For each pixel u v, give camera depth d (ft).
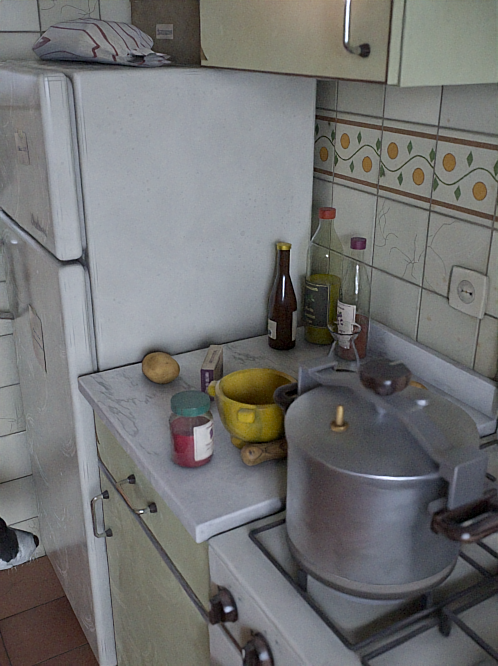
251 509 3.331
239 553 3.131
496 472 3.716
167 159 4.473
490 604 2.858
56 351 4.857
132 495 4.283
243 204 4.863
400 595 2.695
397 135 4.430
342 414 2.668
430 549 2.652
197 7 4.590
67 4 5.614
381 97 4.487
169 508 3.729
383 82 2.923
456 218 4.145
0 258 6.020
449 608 2.838
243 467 3.632
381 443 2.595
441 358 4.388
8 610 6.576
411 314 4.636
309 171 5.045
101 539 5.219
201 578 3.511
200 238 4.784
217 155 4.639
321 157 5.156
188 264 4.805
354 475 2.498
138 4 5.460
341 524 2.619
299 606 2.844
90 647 6.185
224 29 3.938
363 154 4.743
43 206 4.397
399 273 4.661
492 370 4.124
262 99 4.666
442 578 2.768
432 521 2.419
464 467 2.389
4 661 6.044
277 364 4.756
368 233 4.857
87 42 4.578
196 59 4.739
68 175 4.194
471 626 2.752
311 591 2.921
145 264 4.644
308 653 2.630
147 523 4.126
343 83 4.781
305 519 2.750
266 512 3.388
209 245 4.838
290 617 2.791
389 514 2.546
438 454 2.487
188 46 4.814
